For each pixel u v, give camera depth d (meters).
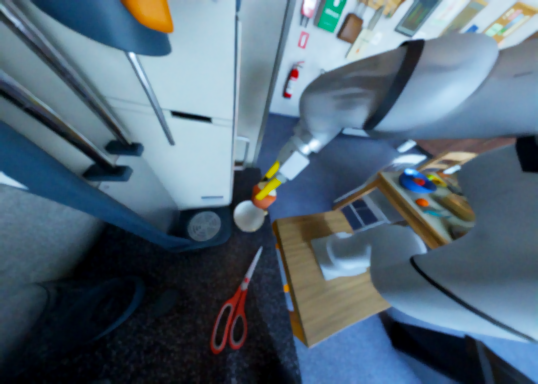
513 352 1.390
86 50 0.131
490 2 2.386
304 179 1.975
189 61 0.141
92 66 0.138
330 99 0.177
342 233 0.490
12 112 0.105
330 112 0.181
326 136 0.244
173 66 0.142
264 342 0.308
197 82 0.155
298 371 0.302
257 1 0.282
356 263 0.379
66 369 0.252
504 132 0.155
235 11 0.129
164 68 0.142
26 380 0.246
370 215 1.902
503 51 0.147
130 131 0.187
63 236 0.290
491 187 0.162
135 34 0.077
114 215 0.166
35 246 0.260
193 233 0.365
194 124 0.193
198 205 0.392
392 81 0.143
